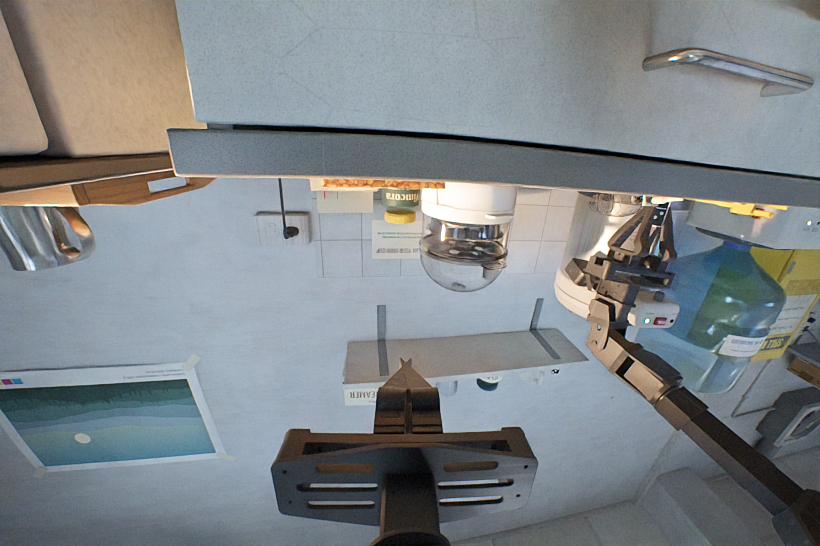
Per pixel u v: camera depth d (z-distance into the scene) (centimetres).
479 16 17.9
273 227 64.9
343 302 79.3
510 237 79.4
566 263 59.8
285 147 18.5
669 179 24.7
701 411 32.2
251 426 90.9
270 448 96.2
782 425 153.3
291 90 17.8
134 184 29.3
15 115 14.2
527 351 84.9
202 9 15.3
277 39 16.6
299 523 116.5
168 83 26.5
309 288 76.0
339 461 14.7
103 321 69.0
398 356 80.0
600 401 119.8
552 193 76.5
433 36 18.0
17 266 30.3
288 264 72.4
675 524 147.1
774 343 97.4
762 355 99.0
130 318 70.1
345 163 19.6
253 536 115.0
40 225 29.9
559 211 79.0
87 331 69.2
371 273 76.2
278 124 18.5
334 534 124.3
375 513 16.2
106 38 19.6
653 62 20.0
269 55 16.8
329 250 71.8
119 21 20.6
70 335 68.8
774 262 85.9
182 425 85.7
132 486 92.5
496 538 149.8
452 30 18.0
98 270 64.2
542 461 130.0
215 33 15.9
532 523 155.3
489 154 21.1
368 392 77.3
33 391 72.2
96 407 77.7
